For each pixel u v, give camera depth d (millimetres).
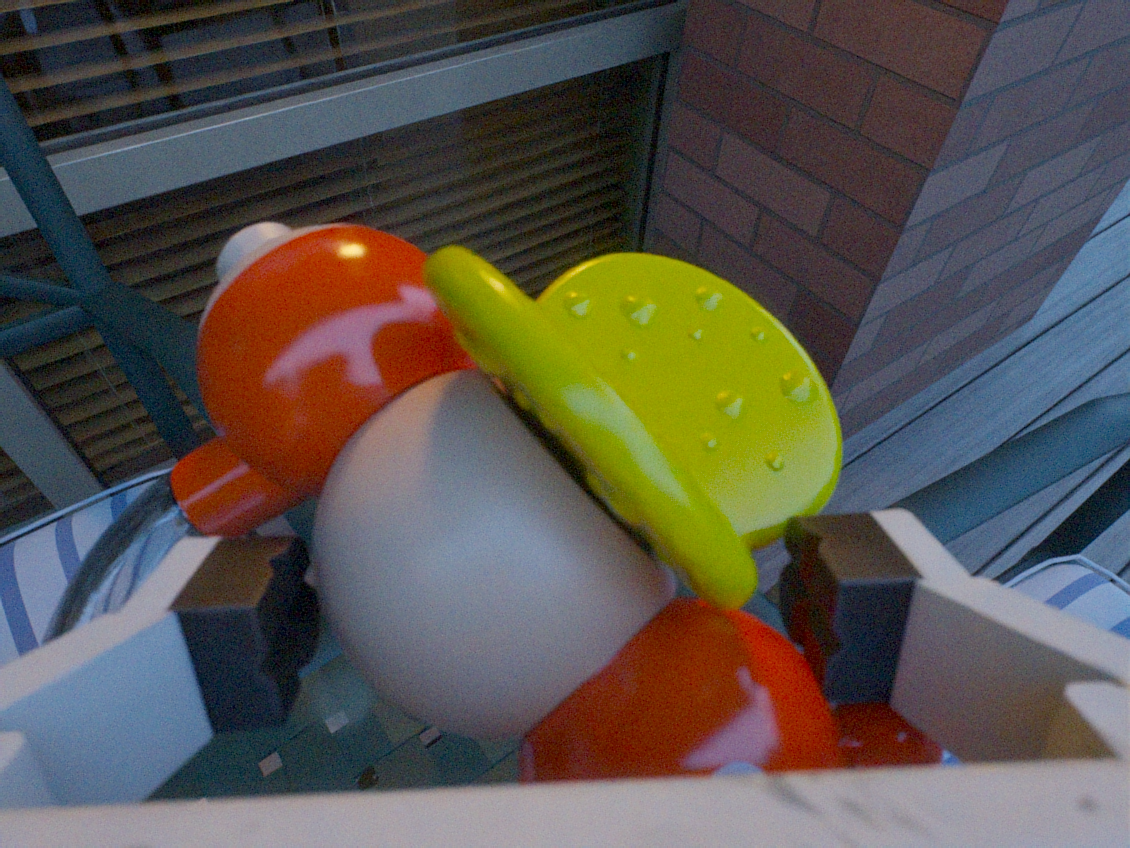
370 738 346
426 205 1367
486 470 80
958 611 73
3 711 62
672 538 64
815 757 77
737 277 1266
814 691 83
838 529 87
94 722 70
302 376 91
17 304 1081
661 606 90
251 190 1149
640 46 1235
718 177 1201
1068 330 1689
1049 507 1351
